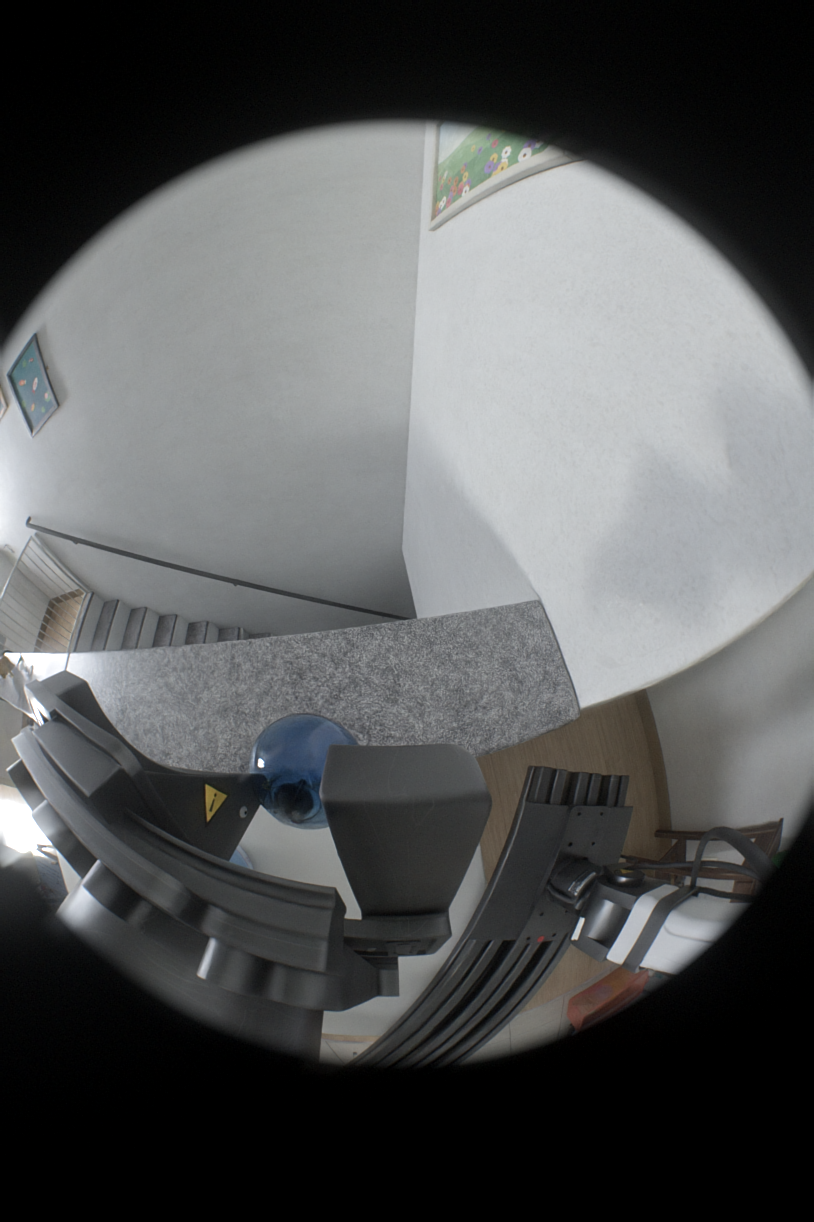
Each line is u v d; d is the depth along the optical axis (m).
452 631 0.310
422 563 1.100
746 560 0.063
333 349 0.644
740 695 0.351
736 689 0.379
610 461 0.177
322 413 0.852
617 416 0.149
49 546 0.694
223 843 0.062
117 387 0.401
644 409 0.118
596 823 0.177
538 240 0.086
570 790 0.228
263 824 0.221
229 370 0.593
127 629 1.435
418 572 1.211
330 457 1.030
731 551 0.076
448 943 0.131
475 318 0.299
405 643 0.300
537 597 0.346
